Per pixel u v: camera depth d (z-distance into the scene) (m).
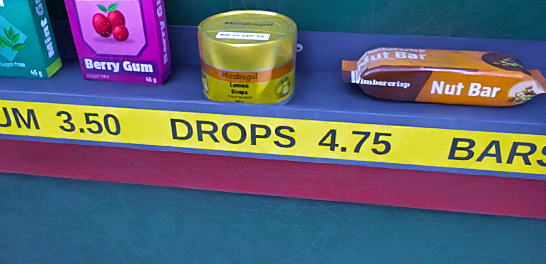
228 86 0.276
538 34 0.300
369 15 0.309
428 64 0.282
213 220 0.434
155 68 0.311
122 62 0.312
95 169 0.395
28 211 0.464
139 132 0.291
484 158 0.266
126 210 0.443
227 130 0.280
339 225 0.415
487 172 0.271
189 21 0.329
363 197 0.371
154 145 0.295
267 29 0.282
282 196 0.406
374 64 0.288
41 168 0.404
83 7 0.295
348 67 0.309
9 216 0.472
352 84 0.317
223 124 0.278
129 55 0.309
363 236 0.418
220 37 0.271
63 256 0.495
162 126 0.286
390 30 0.312
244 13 0.308
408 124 0.261
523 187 0.344
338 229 0.418
